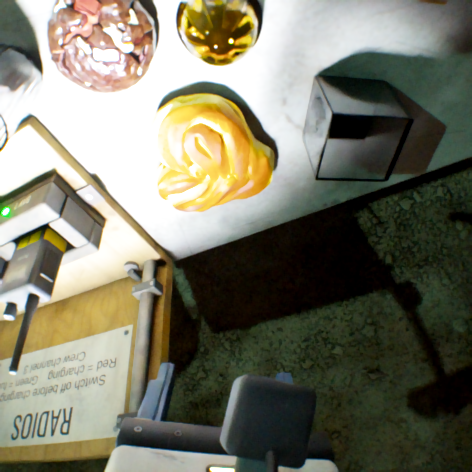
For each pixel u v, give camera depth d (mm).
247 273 1111
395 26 335
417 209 952
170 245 559
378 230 974
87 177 443
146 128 408
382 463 788
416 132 430
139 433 181
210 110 358
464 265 890
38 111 381
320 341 990
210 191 427
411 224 951
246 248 1125
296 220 1067
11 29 313
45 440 458
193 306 1182
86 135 409
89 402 466
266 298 1077
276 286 1068
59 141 411
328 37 343
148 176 459
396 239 958
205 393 1102
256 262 1103
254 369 1047
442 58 360
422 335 882
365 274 962
